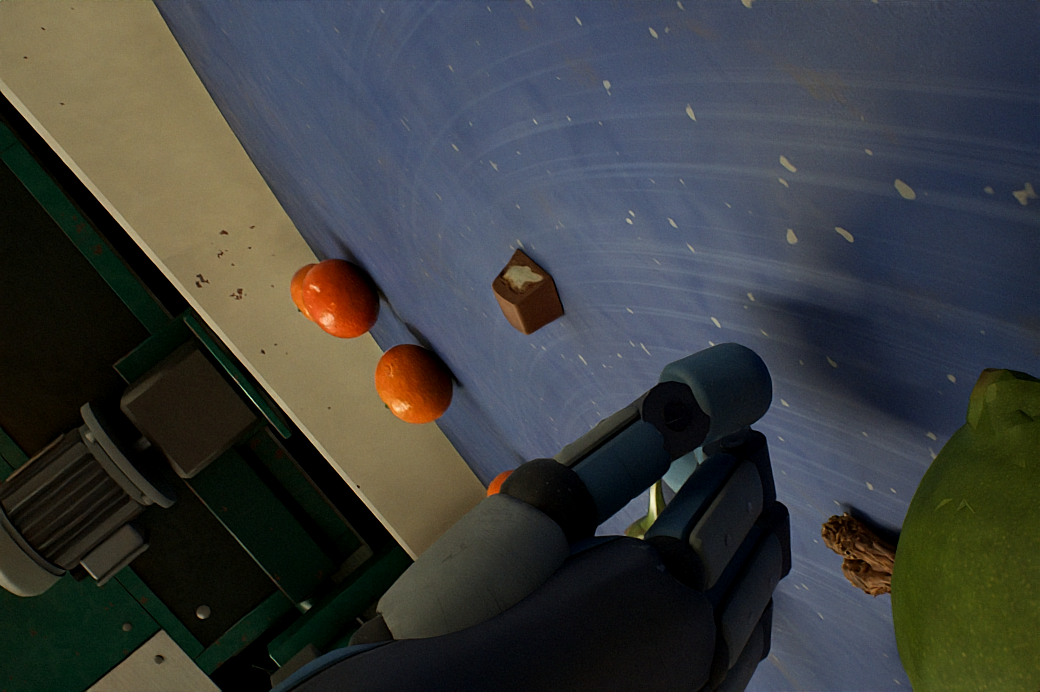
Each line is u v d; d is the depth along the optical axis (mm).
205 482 1370
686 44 198
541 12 240
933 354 202
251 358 1114
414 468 1273
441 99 348
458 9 281
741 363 211
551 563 184
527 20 249
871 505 282
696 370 209
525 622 174
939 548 126
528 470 195
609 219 297
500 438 842
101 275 1349
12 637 1341
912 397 221
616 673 175
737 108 199
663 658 180
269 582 1436
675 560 188
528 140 307
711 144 217
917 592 129
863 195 184
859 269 203
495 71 290
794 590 411
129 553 1258
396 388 792
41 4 716
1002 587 116
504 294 392
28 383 1334
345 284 803
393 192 519
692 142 223
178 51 806
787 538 228
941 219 170
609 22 217
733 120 203
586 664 173
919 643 129
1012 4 128
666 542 192
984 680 119
